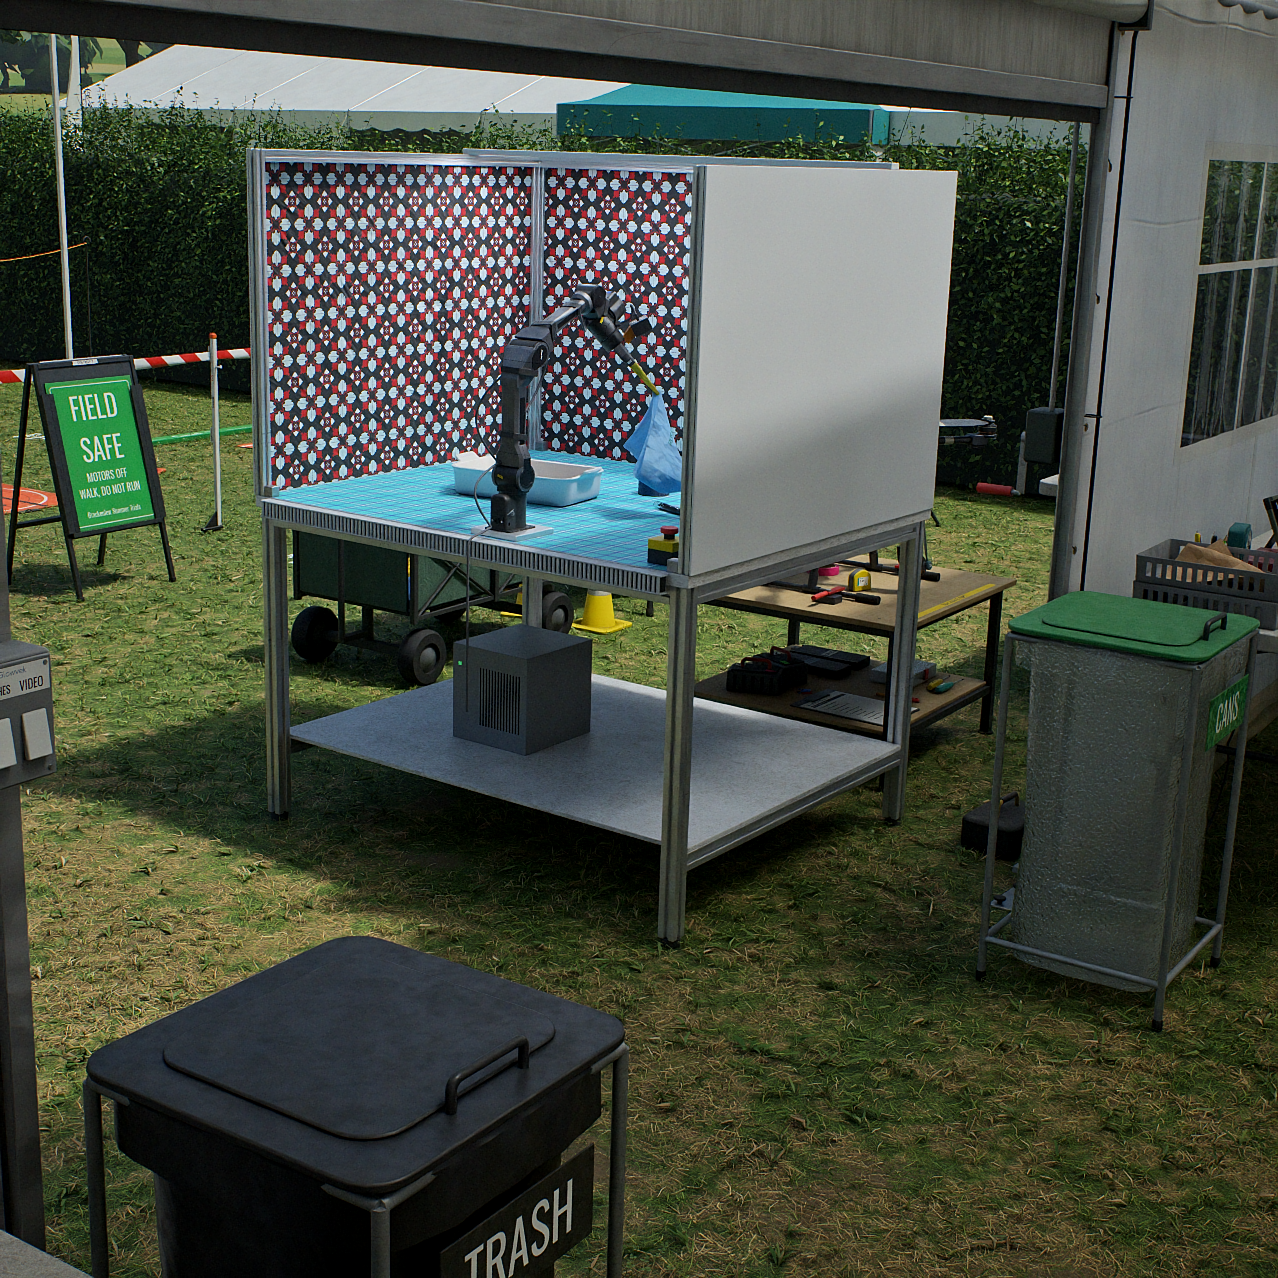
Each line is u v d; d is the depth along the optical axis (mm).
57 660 6393
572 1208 2002
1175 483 4931
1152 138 4332
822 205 4155
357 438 5006
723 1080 3642
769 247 4009
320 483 4924
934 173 4551
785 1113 3524
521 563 4225
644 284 5270
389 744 4862
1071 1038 3865
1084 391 4188
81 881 4475
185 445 10946
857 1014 3942
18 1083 1932
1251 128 4954
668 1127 3459
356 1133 1804
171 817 4953
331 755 5496
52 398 7112
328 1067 1931
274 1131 1814
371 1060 1948
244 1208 1833
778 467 4200
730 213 3865
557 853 4789
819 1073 3682
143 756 5433
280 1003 2070
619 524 4516
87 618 6961
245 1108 1856
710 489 3988
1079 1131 3493
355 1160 1767
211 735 5644
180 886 4499
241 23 1962
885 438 4587
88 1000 3891
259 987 2122
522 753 4808
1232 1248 3130
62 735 5561
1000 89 3546
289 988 2108
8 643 1805
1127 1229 3176
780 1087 3593
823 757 4872
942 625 7278
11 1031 1913
